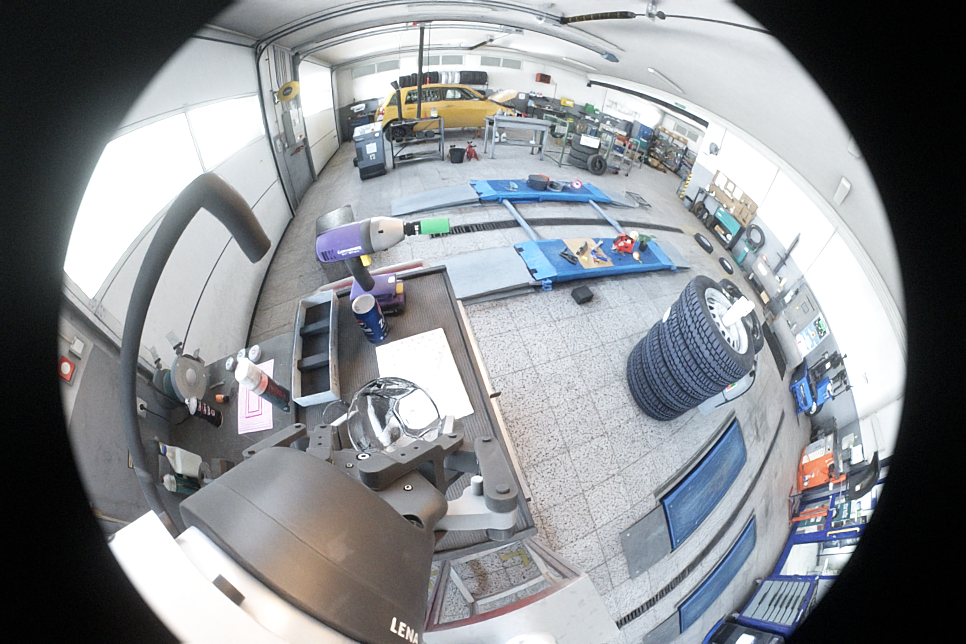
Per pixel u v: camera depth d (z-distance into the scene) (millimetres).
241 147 901
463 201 2598
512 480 89
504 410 1522
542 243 2151
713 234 3736
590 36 1131
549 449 1408
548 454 1392
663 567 861
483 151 3947
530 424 1484
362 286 535
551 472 1335
